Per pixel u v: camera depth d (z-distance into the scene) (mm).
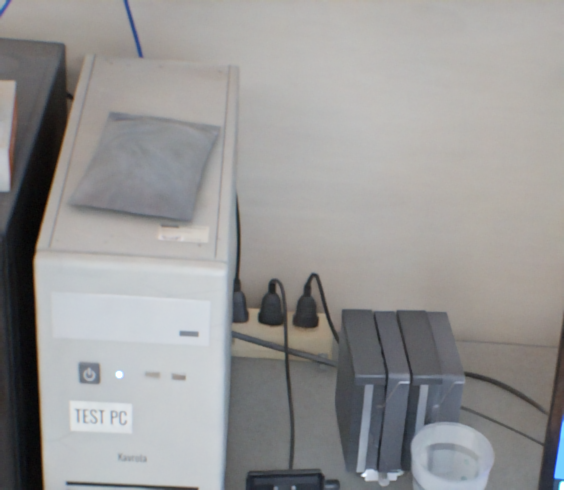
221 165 1468
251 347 1886
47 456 1405
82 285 1316
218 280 1324
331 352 1899
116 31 1789
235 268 1958
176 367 1366
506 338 2034
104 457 1410
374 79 1837
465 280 1986
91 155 1454
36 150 1479
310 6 1786
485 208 1934
